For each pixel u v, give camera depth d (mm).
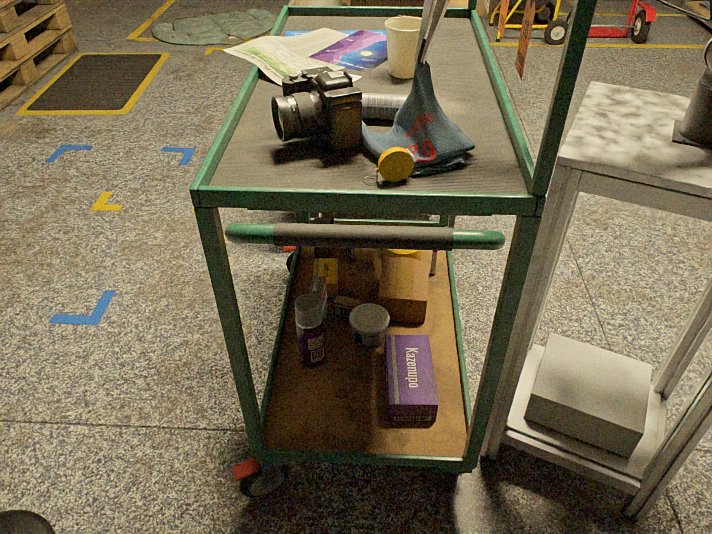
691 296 1848
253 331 1733
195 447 1426
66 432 1460
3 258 2011
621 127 904
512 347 1115
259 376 1599
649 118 929
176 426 1473
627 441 1202
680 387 1565
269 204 753
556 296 1850
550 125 664
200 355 1660
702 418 1014
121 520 1283
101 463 1392
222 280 850
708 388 961
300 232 676
